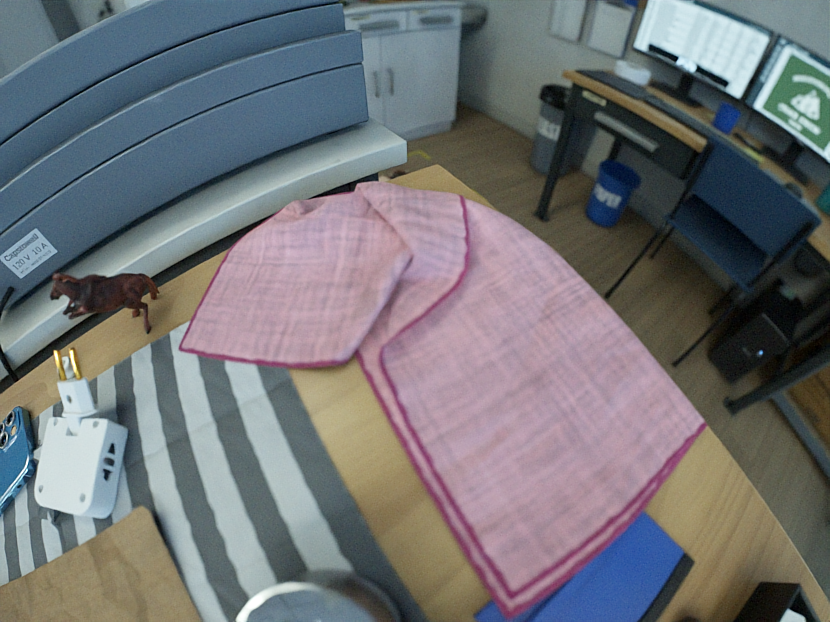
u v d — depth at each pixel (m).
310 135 0.318
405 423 0.168
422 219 0.221
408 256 0.209
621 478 0.145
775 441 0.893
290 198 0.313
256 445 0.162
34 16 0.487
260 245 0.237
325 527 0.140
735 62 0.694
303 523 0.141
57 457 0.127
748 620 0.085
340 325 0.199
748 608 0.092
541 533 0.135
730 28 0.634
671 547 0.123
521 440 0.163
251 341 0.197
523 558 0.128
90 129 0.177
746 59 0.653
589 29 1.250
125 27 0.152
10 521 0.111
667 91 0.967
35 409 0.162
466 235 0.224
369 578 0.127
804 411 0.828
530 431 0.165
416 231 0.210
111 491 0.134
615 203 1.421
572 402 0.173
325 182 0.322
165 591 0.110
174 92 0.204
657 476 0.144
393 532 0.141
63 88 0.151
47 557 0.105
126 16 0.146
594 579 0.120
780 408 0.910
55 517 0.118
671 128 0.767
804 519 0.689
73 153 0.178
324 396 0.180
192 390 0.179
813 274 0.867
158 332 0.203
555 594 0.116
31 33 0.522
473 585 0.125
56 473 0.121
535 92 1.820
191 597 0.113
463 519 0.142
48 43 0.600
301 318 0.207
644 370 0.180
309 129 0.312
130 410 0.168
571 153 1.670
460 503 0.146
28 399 0.165
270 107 0.269
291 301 0.215
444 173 0.298
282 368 0.188
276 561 0.129
